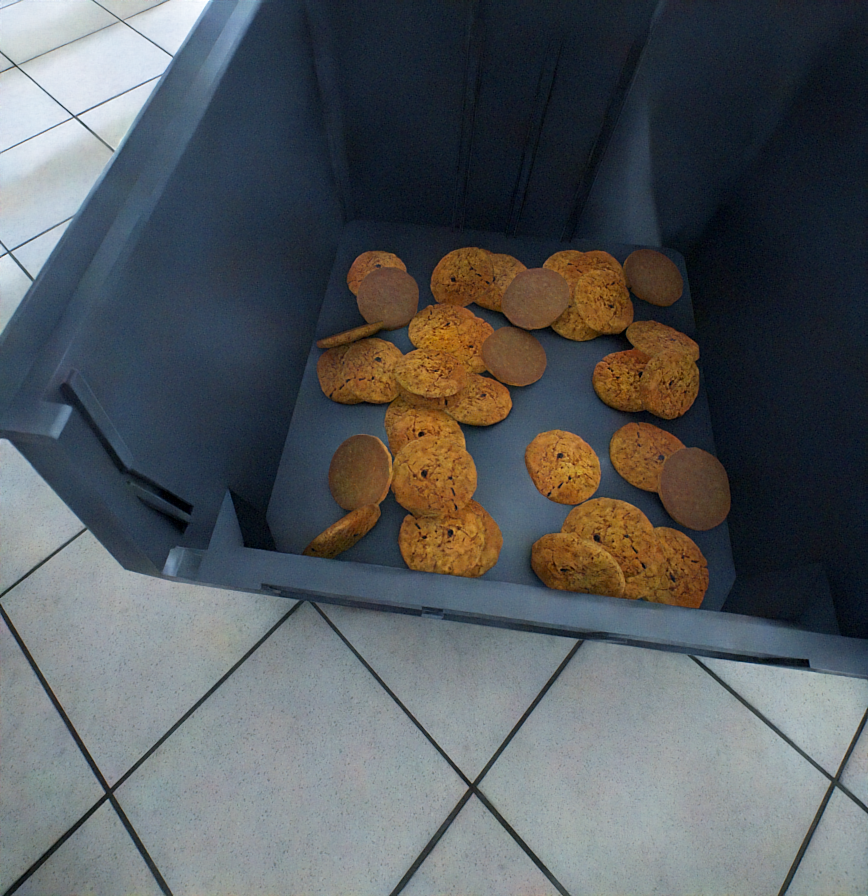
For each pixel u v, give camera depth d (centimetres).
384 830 35.6
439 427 47.4
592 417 50.3
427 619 42.0
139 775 37.1
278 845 35.2
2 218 64.0
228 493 36.2
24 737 38.2
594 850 35.1
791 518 37.4
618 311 52.8
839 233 35.9
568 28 40.5
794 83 42.2
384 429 49.7
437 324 53.1
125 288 22.7
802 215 40.1
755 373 43.8
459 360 52.2
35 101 75.5
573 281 54.7
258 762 37.4
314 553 38.2
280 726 38.5
